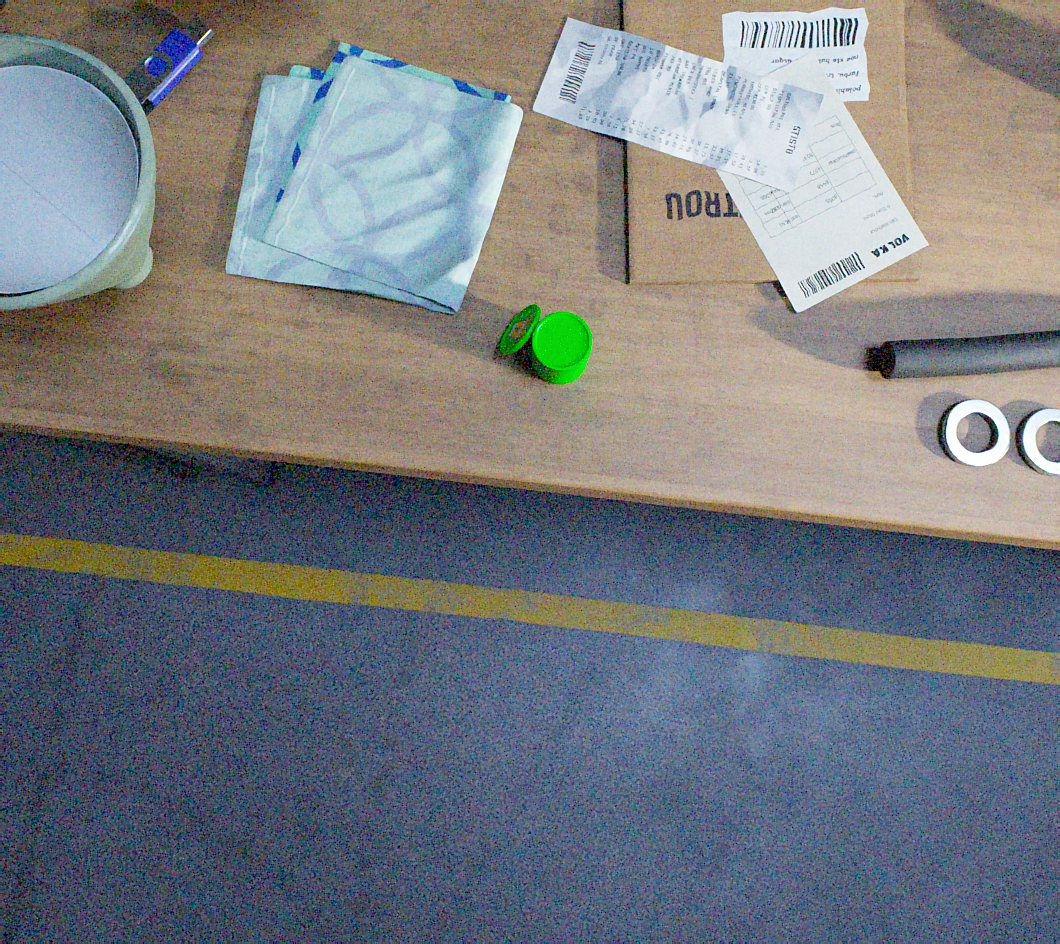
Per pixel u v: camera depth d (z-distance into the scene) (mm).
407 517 1292
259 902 1215
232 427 397
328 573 1278
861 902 1224
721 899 1223
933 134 421
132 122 322
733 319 407
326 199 408
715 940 1215
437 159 412
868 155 414
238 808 1232
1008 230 415
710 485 396
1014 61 427
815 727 1257
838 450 399
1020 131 422
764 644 1271
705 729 1254
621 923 1217
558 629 1271
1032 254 413
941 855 1234
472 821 1233
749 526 1296
